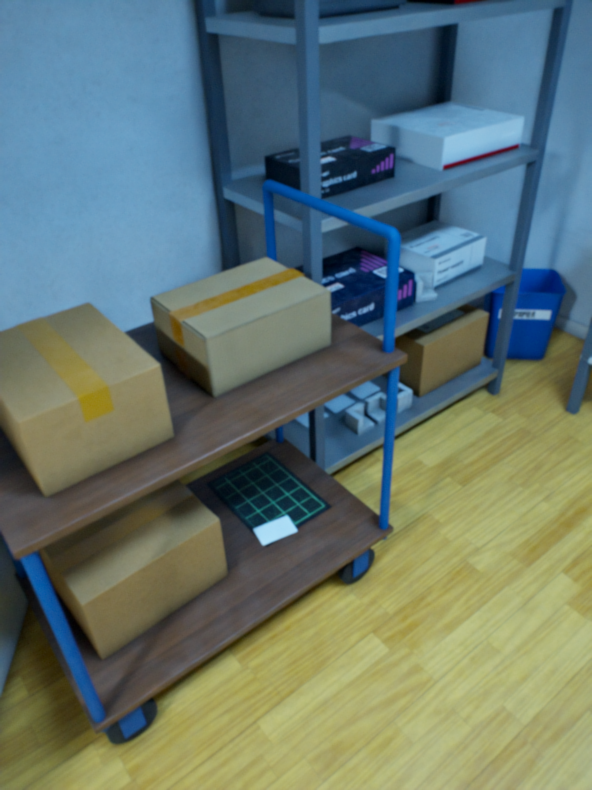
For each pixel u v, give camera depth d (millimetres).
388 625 1656
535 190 1988
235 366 1241
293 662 1581
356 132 2003
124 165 1589
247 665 1579
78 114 1468
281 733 1441
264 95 1743
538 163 1932
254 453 1923
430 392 2278
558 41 1735
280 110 1796
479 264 2165
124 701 1309
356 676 1545
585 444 2202
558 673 1534
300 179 1442
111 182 1588
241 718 1472
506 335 2292
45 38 1358
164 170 1661
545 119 1854
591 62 2293
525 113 2485
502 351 2328
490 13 1531
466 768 1368
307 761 1391
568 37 2322
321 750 1408
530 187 1974
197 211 1777
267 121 1786
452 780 1349
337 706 1487
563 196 2580
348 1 1398
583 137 2421
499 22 2173
